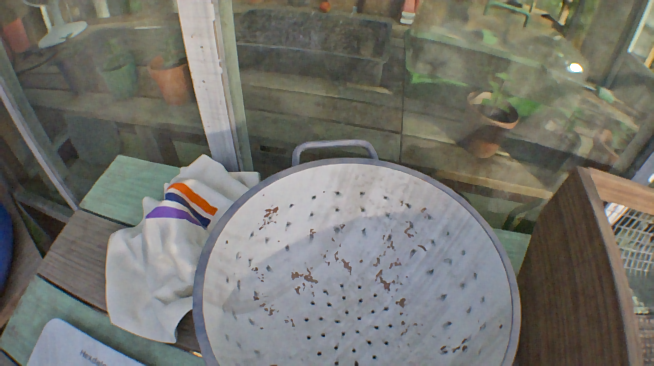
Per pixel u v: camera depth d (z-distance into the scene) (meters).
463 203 0.260
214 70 0.334
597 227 0.206
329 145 0.310
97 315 0.270
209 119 0.391
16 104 0.473
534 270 0.293
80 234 0.334
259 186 0.260
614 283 0.169
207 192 0.310
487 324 0.215
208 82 0.348
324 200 0.307
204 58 0.324
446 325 0.261
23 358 0.213
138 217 0.362
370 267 0.324
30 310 0.253
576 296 0.211
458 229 0.268
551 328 0.231
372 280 0.322
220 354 0.177
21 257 0.652
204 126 0.402
